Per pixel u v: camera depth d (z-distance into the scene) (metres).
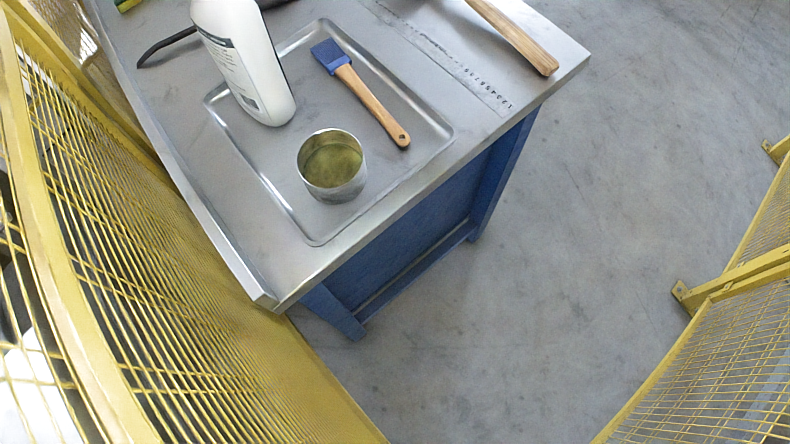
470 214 1.234
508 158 0.856
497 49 0.595
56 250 0.259
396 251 1.004
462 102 0.566
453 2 0.631
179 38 0.625
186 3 0.677
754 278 0.883
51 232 0.266
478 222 1.223
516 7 0.624
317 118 0.568
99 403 0.207
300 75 0.595
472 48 0.597
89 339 0.233
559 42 0.596
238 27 0.389
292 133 0.563
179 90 0.605
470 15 0.620
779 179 1.200
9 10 0.419
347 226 0.499
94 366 0.218
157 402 1.002
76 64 0.601
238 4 0.375
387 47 0.605
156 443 0.222
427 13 0.625
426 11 0.626
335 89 0.582
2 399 0.551
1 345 0.165
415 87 0.578
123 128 0.784
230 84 0.508
